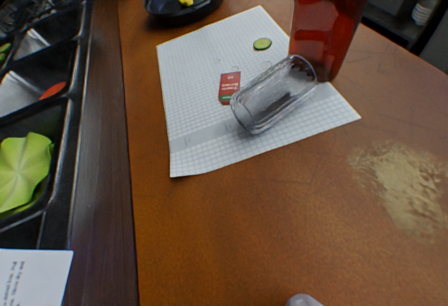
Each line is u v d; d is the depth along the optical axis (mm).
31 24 447
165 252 216
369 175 209
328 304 166
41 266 126
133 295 195
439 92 239
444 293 153
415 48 1385
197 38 426
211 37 413
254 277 186
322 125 251
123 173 267
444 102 231
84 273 156
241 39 387
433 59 1161
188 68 377
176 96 344
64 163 200
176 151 282
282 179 228
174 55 412
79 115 236
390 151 217
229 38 398
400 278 164
